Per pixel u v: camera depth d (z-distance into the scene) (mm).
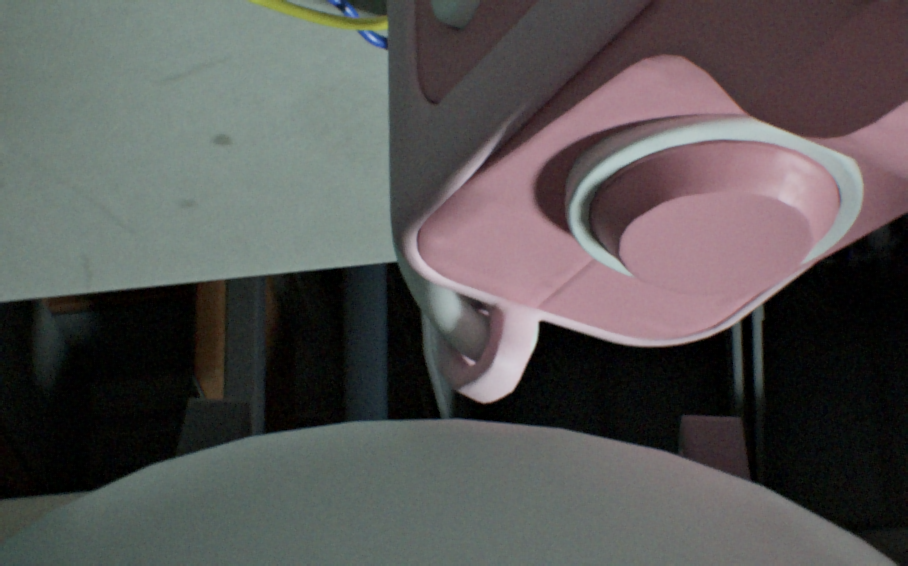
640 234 155
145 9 240
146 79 250
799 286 1711
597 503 115
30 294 288
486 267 168
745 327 1746
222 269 284
